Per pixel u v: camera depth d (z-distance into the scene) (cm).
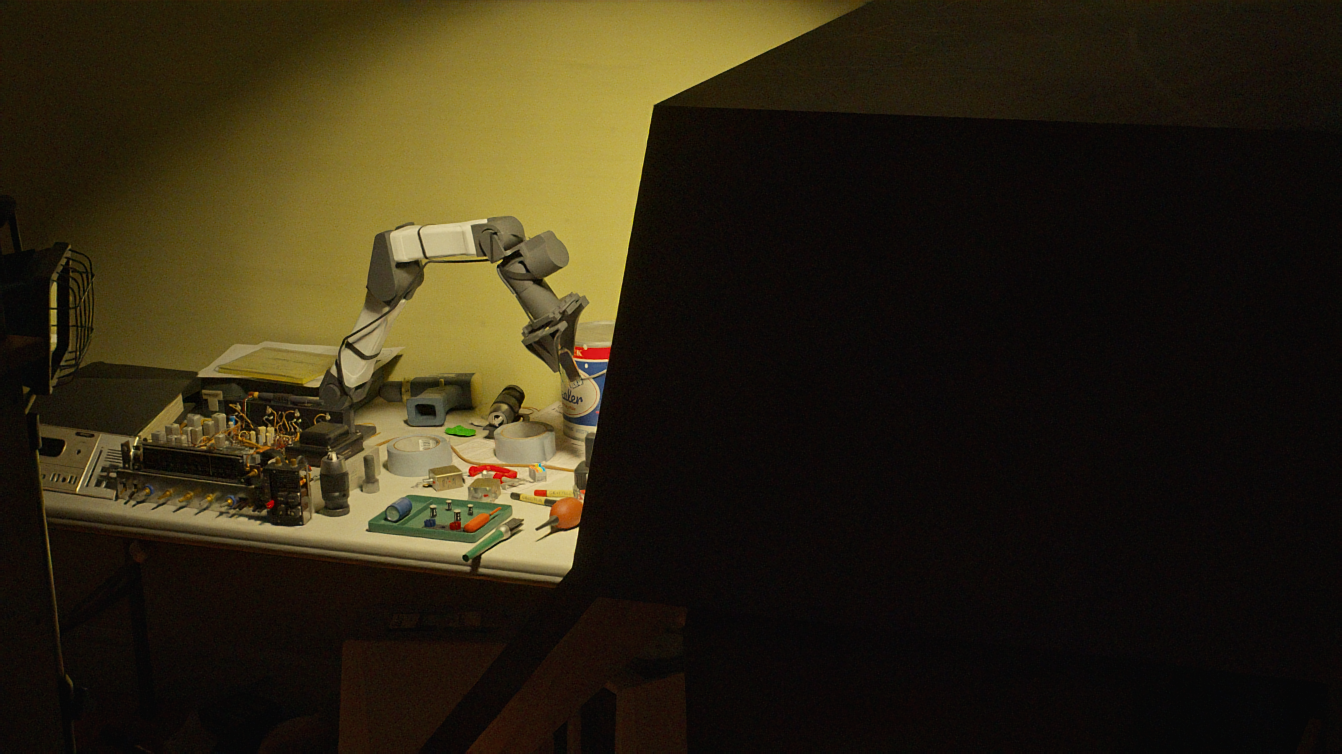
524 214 494.3
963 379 17.1
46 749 266.6
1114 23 19.9
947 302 17.0
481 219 455.5
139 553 499.6
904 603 17.7
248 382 503.1
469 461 471.1
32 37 526.9
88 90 525.2
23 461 259.4
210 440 465.5
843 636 18.2
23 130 534.3
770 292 17.5
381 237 459.3
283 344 519.0
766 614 18.2
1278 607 16.7
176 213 525.3
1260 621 16.8
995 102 17.0
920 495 17.5
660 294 17.8
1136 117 16.4
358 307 514.8
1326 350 16.1
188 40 512.5
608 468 18.3
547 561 422.1
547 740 480.9
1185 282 16.3
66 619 504.9
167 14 512.7
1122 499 16.9
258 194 516.4
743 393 17.8
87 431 469.0
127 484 458.4
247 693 532.1
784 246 17.3
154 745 537.6
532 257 446.4
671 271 17.7
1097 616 17.2
